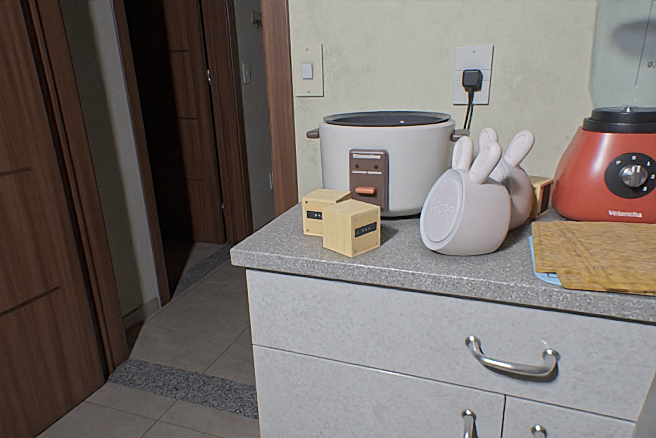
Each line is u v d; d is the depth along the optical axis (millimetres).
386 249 678
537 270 580
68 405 1588
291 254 669
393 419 706
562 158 817
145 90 2921
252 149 3036
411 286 610
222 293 2415
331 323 692
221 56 2715
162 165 3057
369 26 1030
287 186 1212
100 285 1717
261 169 3178
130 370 1809
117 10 1883
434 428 685
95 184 1657
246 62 2878
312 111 1137
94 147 1839
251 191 3069
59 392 1550
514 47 946
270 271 701
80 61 1751
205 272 2678
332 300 678
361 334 679
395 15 1004
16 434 1428
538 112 967
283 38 1093
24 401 1440
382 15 1013
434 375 658
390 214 785
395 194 757
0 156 1302
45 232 1446
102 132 1870
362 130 732
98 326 1726
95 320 1710
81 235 1608
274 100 1150
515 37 940
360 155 733
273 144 1189
